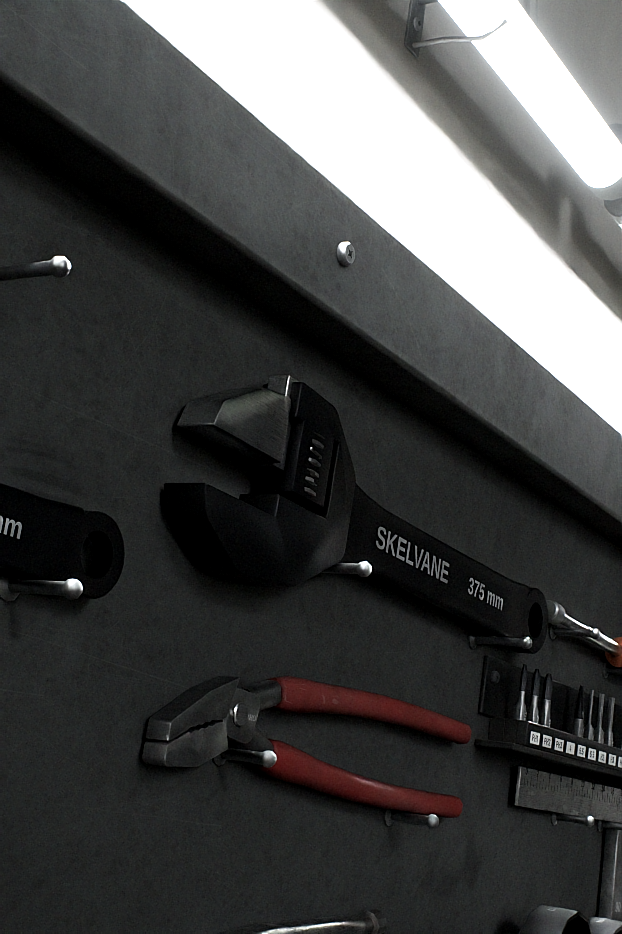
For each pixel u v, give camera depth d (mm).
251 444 569
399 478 725
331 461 626
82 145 480
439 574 722
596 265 1036
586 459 874
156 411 553
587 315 1019
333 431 623
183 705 549
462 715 787
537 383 808
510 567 845
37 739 494
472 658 799
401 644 726
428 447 754
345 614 677
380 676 707
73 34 469
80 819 513
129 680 538
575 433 858
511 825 844
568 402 849
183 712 544
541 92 813
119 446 534
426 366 688
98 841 522
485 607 769
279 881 626
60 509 483
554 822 897
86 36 475
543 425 815
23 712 488
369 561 660
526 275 924
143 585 545
